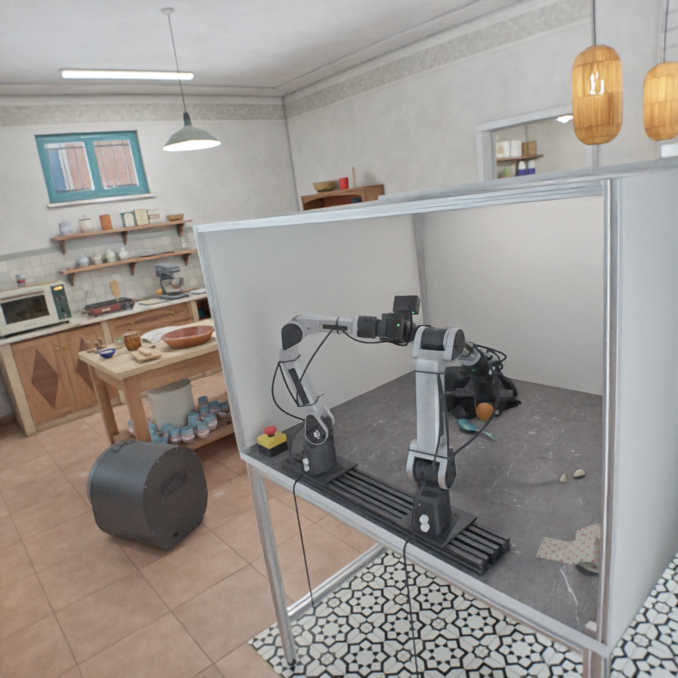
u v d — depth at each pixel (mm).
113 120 5189
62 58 3922
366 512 1264
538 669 1760
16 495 3476
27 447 4274
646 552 882
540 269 1805
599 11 3589
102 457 2742
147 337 3735
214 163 5944
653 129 2827
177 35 3829
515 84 4175
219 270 1575
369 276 2000
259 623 2138
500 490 1302
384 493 1297
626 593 838
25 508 3295
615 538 770
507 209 1836
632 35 3480
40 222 4888
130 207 5408
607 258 672
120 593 2413
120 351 3507
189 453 2796
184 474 2766
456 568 1058
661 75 2721
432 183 5055
